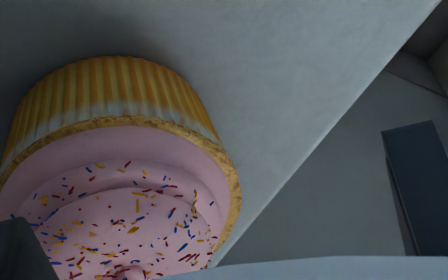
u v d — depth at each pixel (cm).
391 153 6.4
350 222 89.0
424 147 6.4
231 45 21.8
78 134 18.6
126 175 18.2
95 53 21.2
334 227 86.4
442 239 5.5
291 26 21.7
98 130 18.6
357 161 100.6
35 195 18.4
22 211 18.6
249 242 76.2
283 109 23.6
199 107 21.4
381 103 118.1
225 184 20.4
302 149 24.7
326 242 83.5
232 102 23.1
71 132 18.7
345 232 86.9
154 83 20.8
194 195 19.1
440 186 6.0
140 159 18.5
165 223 18.4
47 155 18.6
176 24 21.1
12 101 21.8
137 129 18.8
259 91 23.0
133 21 20.8
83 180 18.1
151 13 20.7
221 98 22.9
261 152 24.5
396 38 22.6
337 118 24.2
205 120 21.0
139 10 20.6
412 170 6.2
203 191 19.3
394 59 133.4
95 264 18.5
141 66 21.2
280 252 77.8
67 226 17.9
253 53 22.1
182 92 21.1
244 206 26.0
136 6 20.5
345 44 22.4
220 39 21.6
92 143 18.5
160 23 21.0
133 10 20.6
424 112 124.8
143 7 20.6
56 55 21.1
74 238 17.9
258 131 24.0
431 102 129.5
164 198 18.5
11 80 21.4
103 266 18.6
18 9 20.1
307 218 84.8
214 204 19.7
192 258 19.4
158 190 18.5
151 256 18.7
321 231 84.4
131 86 20.2
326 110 23.9
